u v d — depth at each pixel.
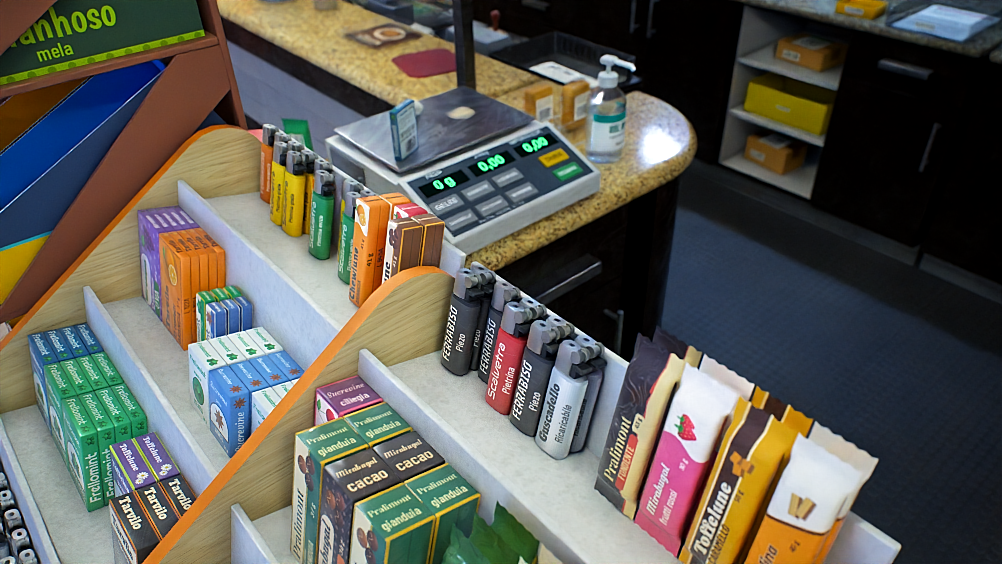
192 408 0.630
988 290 2.546
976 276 2.558
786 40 2.827
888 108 2.498
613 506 0.461
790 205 3.017
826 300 2.570
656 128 1.498
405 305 0.539
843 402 2.181
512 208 1.164
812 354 2.351
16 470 0.638
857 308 2.530
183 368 0.676
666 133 1.479
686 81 3.092
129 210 0.724
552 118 1.492
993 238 2.407
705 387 0.393
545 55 2.122
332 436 0.472
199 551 0.512
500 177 1.196
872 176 2.637
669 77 3.151
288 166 0.701
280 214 0.732
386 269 0.577
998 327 2.431
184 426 0.574
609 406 0.484
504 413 0.524
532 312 0.505
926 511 1.873
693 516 0.430
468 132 1.266
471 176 1.188
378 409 0.503
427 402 0.525
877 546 0.366
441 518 0.429
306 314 0.580
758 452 0.368
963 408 2.149
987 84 2.242
